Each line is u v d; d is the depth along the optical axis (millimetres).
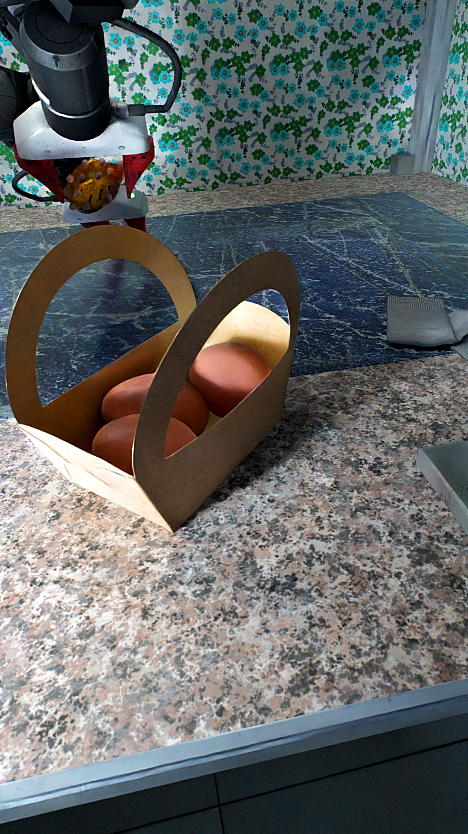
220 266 729
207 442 325
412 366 489
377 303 603
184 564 317
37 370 517
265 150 1091
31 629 286
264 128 1067
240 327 435
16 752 236
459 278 650
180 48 966
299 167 1122
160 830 954
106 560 322
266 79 1019
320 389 465
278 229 855
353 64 1032
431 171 1139
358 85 1055
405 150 1143
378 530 330
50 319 614
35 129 450
